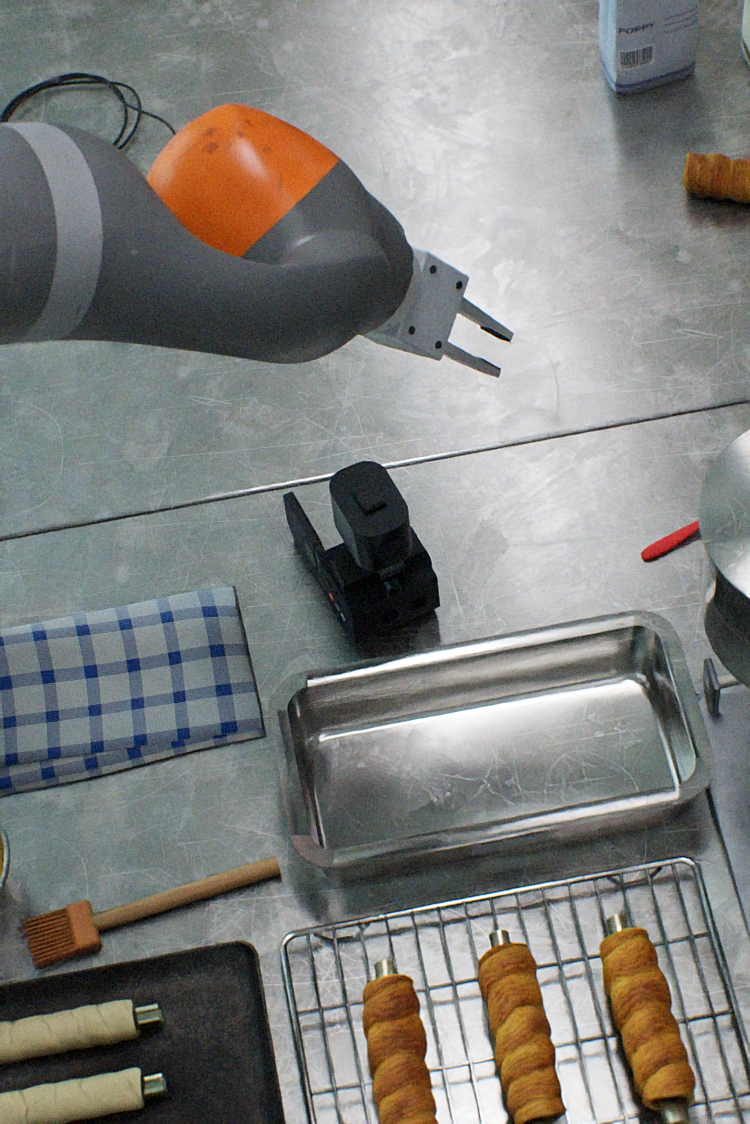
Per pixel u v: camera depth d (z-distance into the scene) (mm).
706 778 1927
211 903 1970
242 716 2059
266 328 1646
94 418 2255
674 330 2264
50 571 2163
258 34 2520
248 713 2061
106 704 2073
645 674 2049
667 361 2245
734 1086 1829
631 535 2140
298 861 1986
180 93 2481
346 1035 1898
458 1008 1880
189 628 2093
